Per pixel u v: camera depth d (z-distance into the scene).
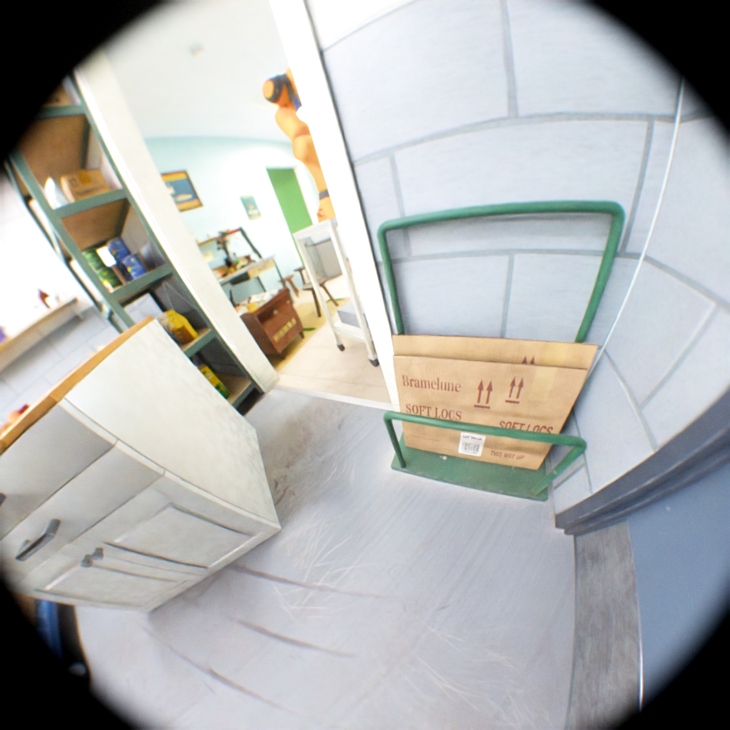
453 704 0.247
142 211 0.594
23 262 0.631
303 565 0.574
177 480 0.381
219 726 0.215
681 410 0.174
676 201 0.151
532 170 0.250
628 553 0.237
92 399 0.260
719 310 0.120
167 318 0.948
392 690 0.293
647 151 0.150
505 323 0.468
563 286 0.353
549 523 0.491
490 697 0.239
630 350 0.293
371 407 1.043
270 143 2.354
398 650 0.363
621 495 0.265
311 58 0.207
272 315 1.462
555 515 0.496
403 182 0.343
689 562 0.125
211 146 1.686
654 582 0.163
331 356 1.492
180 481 0.388
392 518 0.642
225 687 0.299
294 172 3.173
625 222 0.229
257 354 1.255
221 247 1.948
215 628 0.429
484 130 0.238
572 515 0.409
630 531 0.252
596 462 0.365
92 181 0.450
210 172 1.786
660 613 0.129
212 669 0.334
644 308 0.253
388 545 0.580
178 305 1.065
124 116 0.380
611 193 0.215
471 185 0.306
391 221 0.382
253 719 0.242
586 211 0.236
